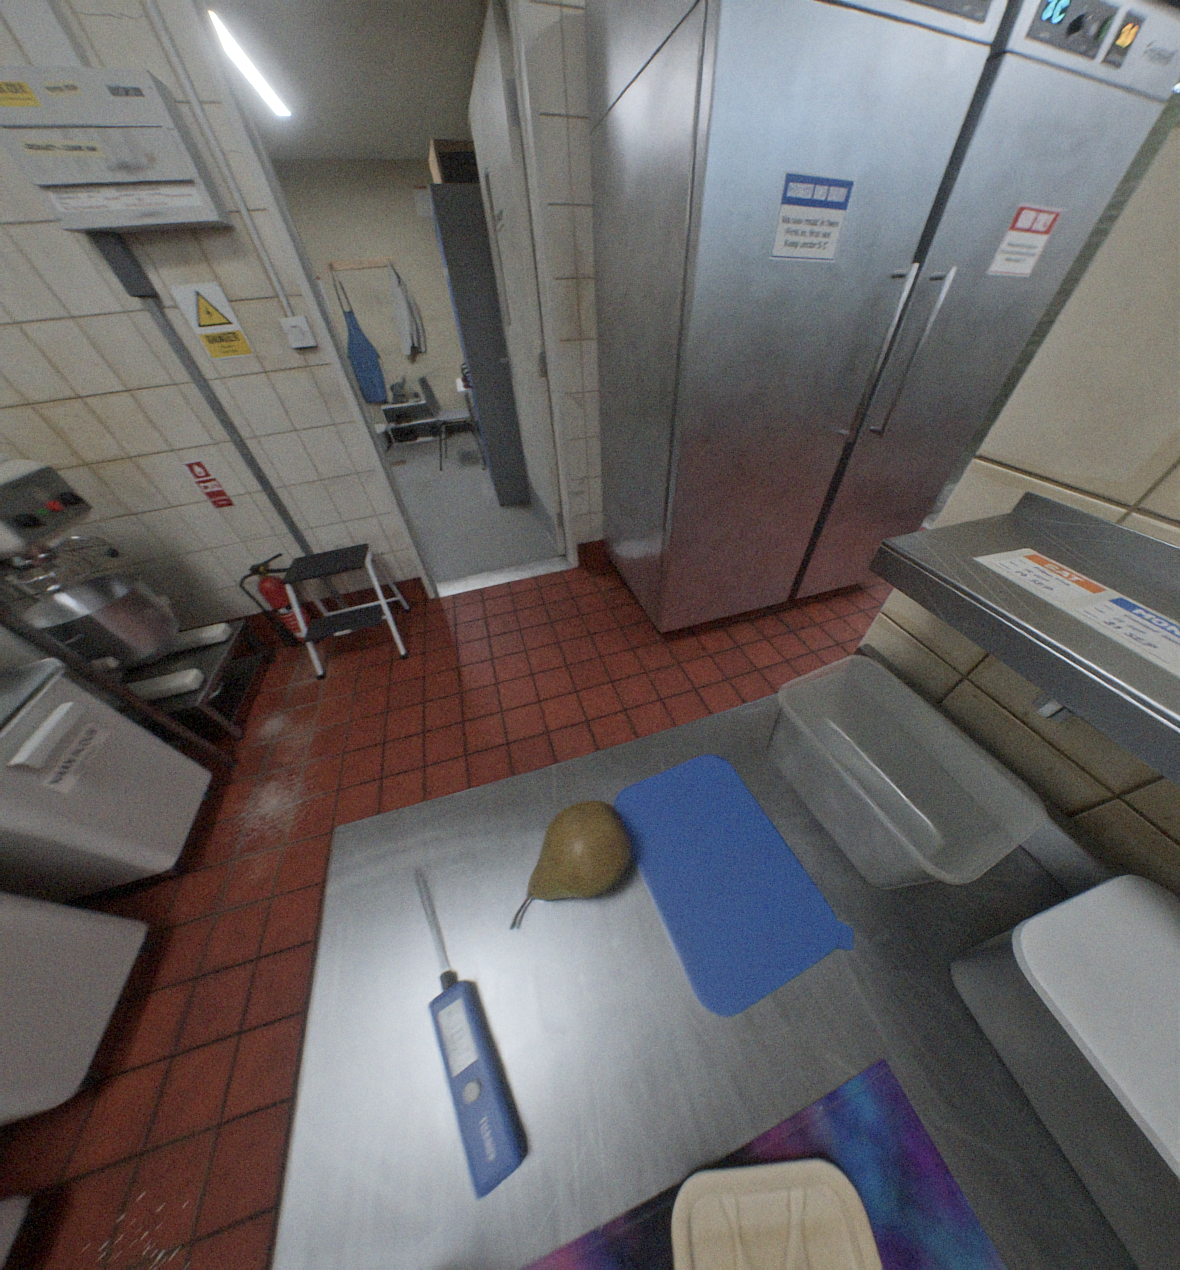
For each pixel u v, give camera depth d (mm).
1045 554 261
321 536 1685
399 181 3148
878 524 1630
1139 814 279
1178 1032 175
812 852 348
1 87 705
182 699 1281
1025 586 230
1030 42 684
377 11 1520
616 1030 263
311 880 1079
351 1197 206
